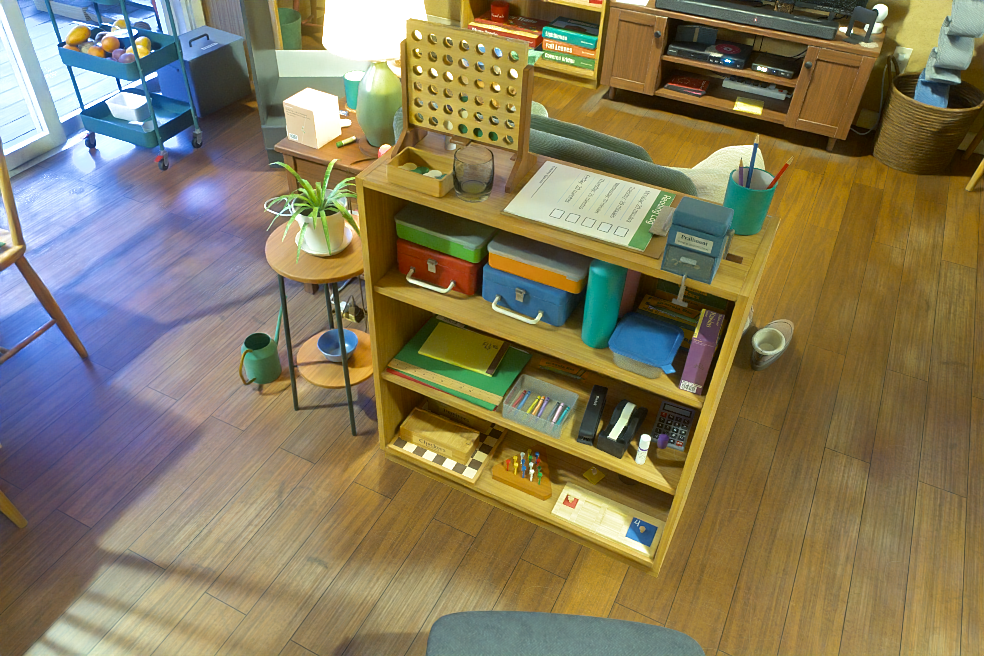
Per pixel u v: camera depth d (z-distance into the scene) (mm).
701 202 1304
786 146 3652
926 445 2283
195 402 2333
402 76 1551
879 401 2413
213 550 1957
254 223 3054
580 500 1992
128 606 1839
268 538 1988
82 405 2312
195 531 1998
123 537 1979
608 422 1837
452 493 2108
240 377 2293
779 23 3367
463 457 2047
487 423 2139
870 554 2000
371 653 1769
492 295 1702
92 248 2902
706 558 1978
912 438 2302
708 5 3457
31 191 3185
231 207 3136
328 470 2156
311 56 3532
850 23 3338
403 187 1546
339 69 3582
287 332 2116
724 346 1394
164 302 2679
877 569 1967
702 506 2098
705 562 1969
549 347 1616
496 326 1661
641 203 1512
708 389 1471
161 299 2690
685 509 2089
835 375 2495
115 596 1857
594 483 2040
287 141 2371
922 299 2804
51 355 2468
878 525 2067
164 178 3289
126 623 1807
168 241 2949
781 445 2268
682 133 3722
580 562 1960
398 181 1542
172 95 3724
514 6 4284
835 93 3424
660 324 1591
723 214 1278
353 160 2295
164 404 2324
